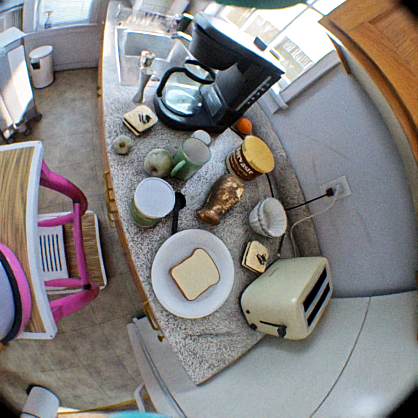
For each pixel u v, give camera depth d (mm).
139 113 419
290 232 627
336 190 453
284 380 251
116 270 1068
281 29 480
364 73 194
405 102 98
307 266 397
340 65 330
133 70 740
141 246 373
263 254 476
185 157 387
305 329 295
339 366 199
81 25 772
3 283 107
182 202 442
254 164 486
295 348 357
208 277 410
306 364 271
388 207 332
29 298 151
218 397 260
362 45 113
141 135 454
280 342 418
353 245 457
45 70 873
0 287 98
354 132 386
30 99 682
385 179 330
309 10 325
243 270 487
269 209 569
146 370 427
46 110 1035
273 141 651
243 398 236
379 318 246
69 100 1178
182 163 387
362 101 324
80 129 1190
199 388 311
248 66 318
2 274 112
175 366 441
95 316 880
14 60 324
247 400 225
